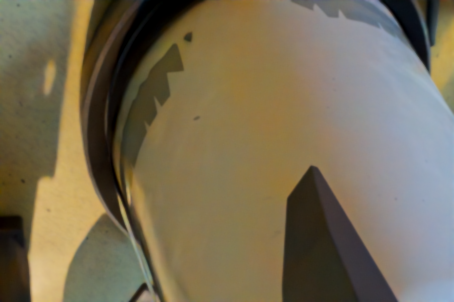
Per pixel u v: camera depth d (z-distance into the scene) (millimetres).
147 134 304
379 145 245
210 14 309
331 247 126
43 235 403
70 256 415
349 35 292
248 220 241
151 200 293
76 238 410
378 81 273
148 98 311
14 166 375
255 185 246
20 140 368
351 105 259
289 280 138
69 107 366
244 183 249
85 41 349
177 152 282
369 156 241
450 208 230
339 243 126
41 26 340
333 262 125
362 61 280
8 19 334
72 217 401
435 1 378
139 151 309
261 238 234
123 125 329
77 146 379
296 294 135
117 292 439
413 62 304
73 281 426
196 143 275
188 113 286
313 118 254
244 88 273
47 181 385
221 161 261
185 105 289
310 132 249
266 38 288
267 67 276
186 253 262
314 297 130
